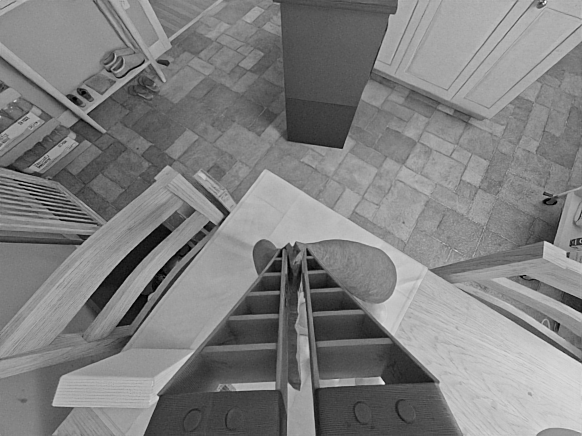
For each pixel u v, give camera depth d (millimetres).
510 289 444
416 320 480
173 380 63
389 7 731
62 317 356
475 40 1204
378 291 198
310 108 1225
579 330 441
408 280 507
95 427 420
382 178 1440
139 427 419
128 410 427
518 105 1644
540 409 426
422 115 1617
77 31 1376
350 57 923
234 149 1523
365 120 1603
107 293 916
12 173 1213
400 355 69
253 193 584
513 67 1203
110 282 951
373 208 1369
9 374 316
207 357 73
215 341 77
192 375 70
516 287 441
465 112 1611
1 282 689
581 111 1622
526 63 1162
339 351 72
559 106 1639
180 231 484
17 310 639
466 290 542
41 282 800
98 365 363
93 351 434
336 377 84
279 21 1991
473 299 493
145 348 463
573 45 1025
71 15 1319
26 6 1170
